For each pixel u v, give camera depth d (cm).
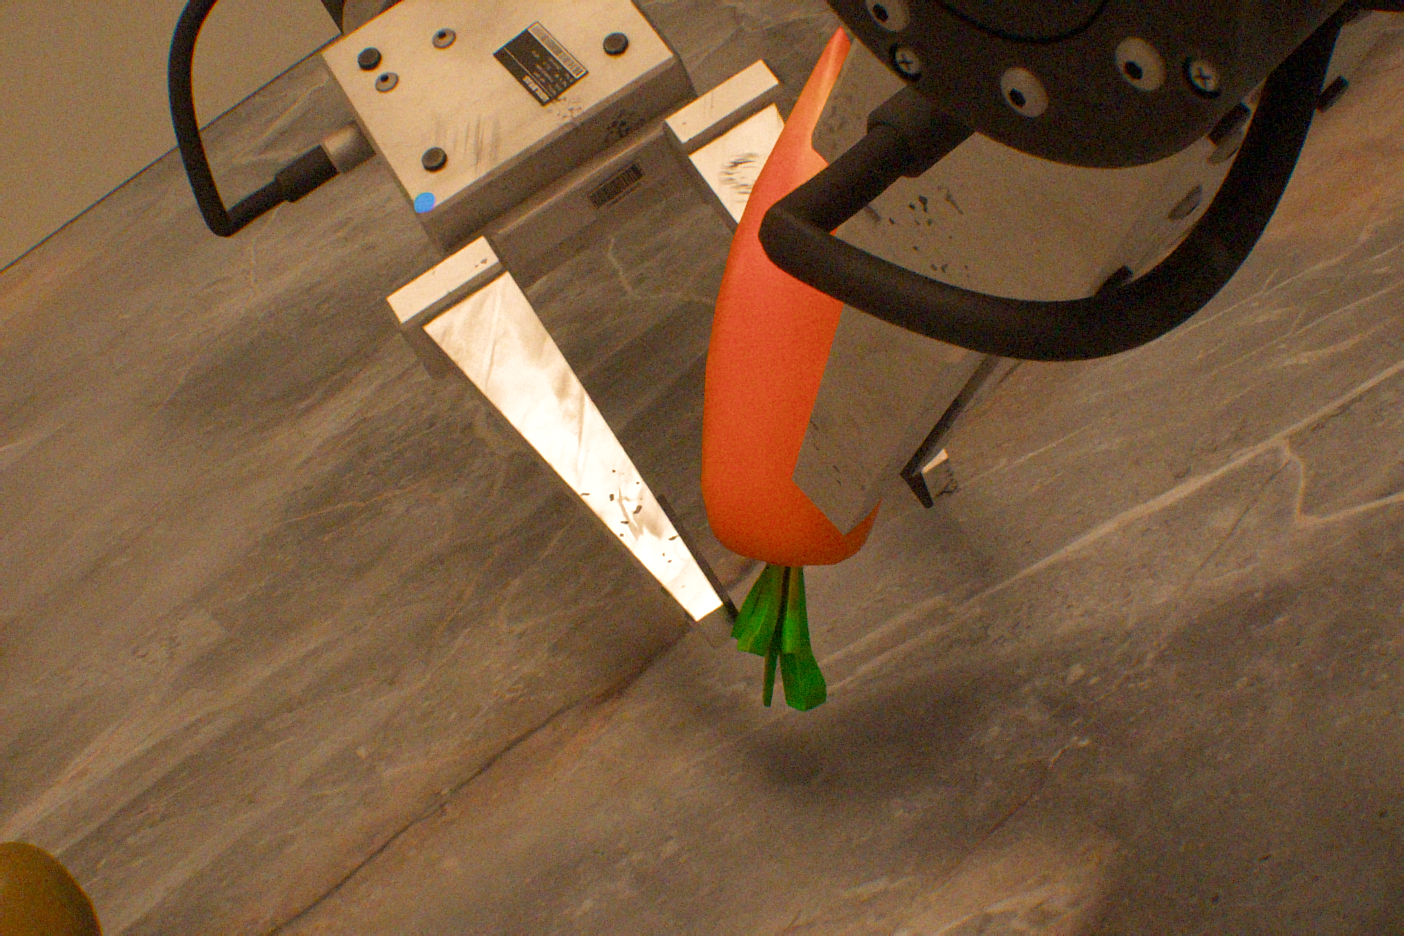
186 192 109.3
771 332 49.1
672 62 57.1
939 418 41.0
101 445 89.5
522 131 57.2
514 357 55.6
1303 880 45.3
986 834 50.6
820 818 53.5
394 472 76.6
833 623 59.3
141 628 75.7
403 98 58.9
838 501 43.7
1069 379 63.5
